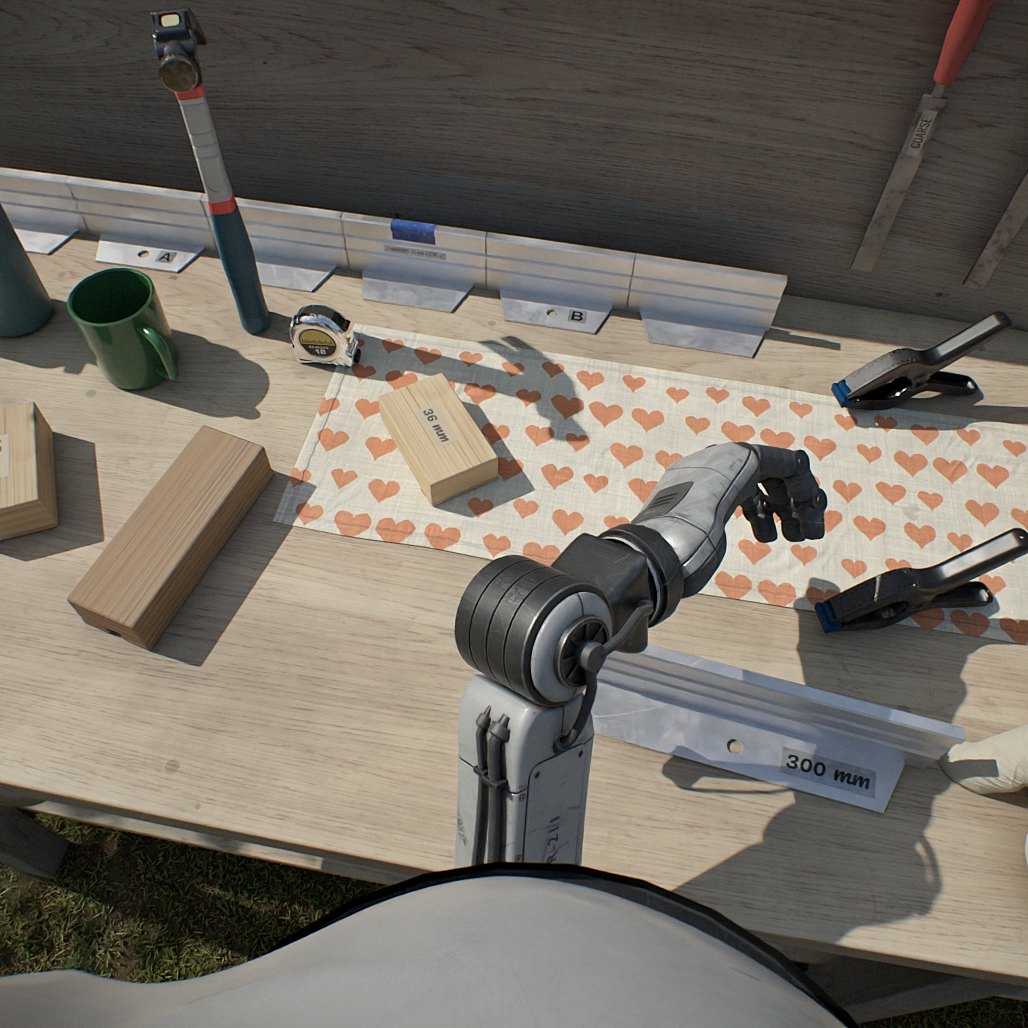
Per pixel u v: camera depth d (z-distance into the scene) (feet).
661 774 2.255
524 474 2.774
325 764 2.230
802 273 3.221
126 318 2.664
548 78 2.770
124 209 3.223
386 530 2.633
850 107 2.682
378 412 2.894
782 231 3.089
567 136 2.926
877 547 2.675
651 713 2.337
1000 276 3.084
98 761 2.205
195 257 3.294
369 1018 0.340
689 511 1.807
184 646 2.396
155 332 2.693
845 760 2.286
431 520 2.661
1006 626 2.538
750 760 2.276
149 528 2.435
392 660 2.402
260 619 2.453
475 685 1.631
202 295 3.181
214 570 2.535
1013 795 2.260
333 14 2.708
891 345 3.187
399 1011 0.341
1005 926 2.076
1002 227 2.829
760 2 2.475
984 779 2.201
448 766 2.242
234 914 4.553
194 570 2.463
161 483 2.524
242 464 2.575
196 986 0.414
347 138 3.070
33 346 3.005
